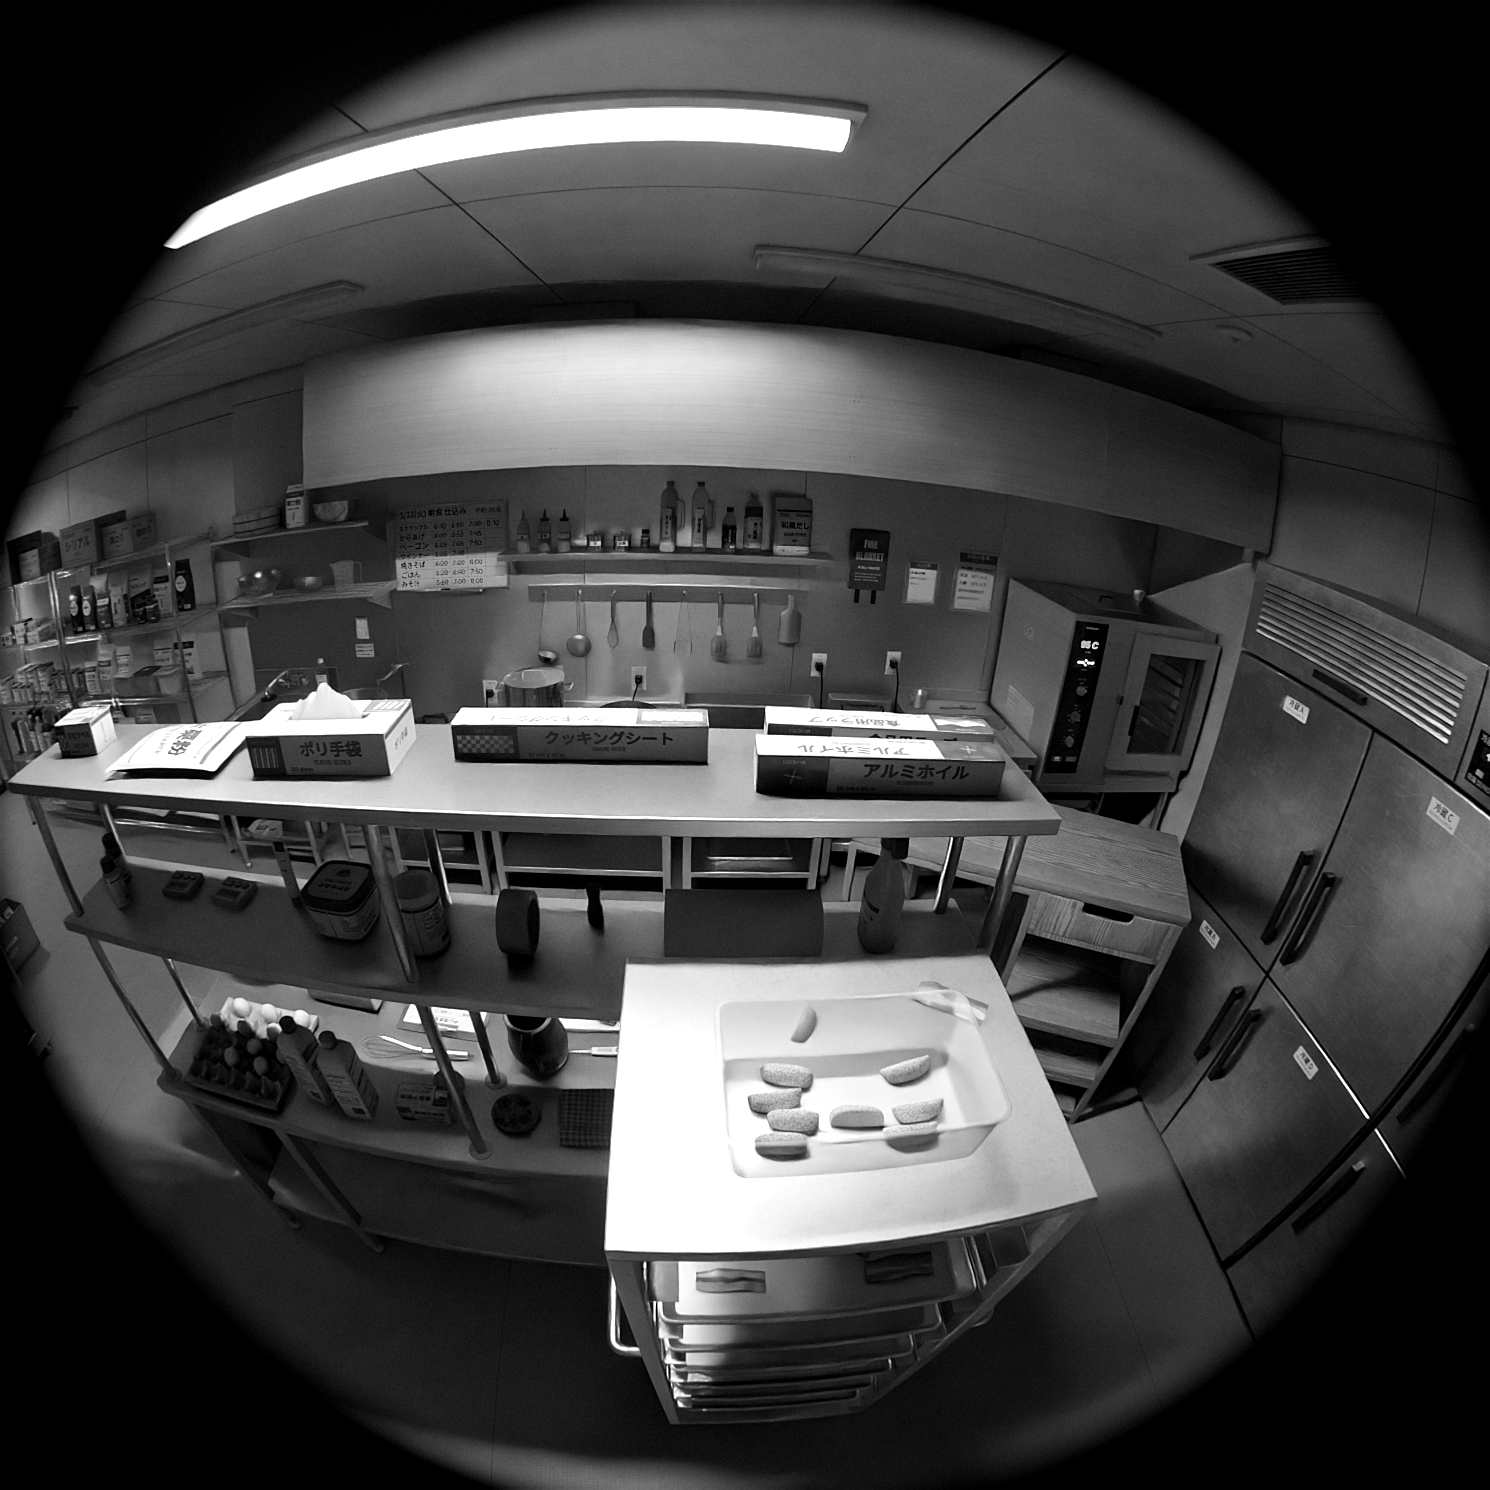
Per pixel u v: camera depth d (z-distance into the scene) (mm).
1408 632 1039
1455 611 1316
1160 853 1936
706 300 2147
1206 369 1784
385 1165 1569
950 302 1826
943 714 3193
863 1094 643
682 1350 685
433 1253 1490
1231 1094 1555
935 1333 724
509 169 839
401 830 3561
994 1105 624
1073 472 2140
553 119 629
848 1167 560
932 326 2268
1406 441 1386
